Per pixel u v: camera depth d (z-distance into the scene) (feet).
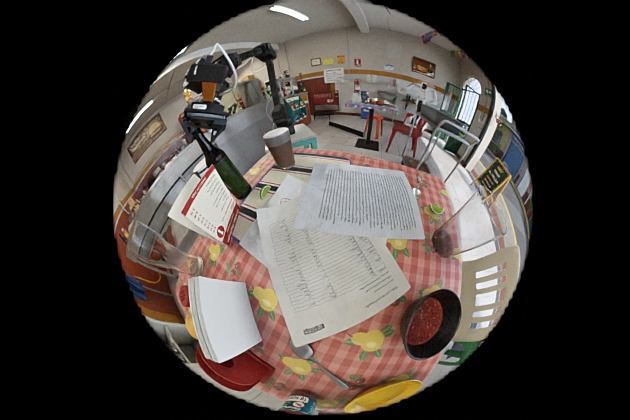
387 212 0.750
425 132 7.894
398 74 5.035
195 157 2.659
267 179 1.070
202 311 0.193
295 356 0.301
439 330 0.214
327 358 0.293
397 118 8.602
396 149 5.673
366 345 0.320
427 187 0.848
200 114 0.383
